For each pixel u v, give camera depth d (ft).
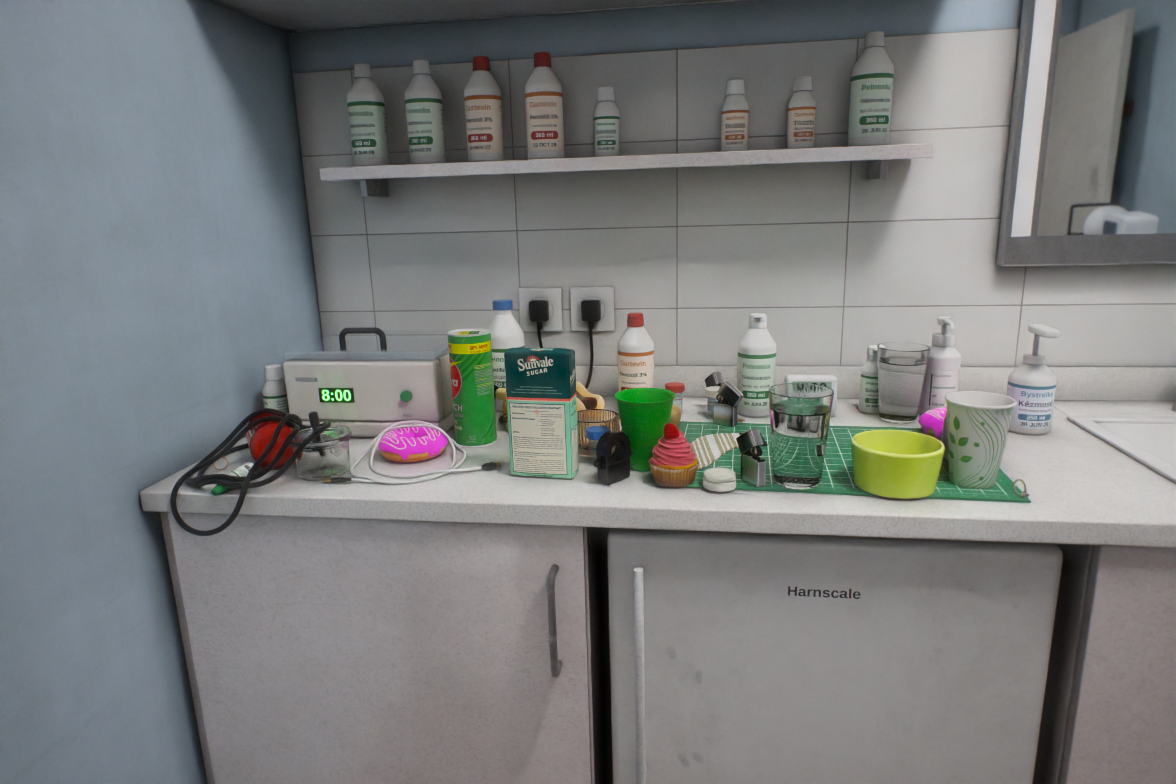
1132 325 4.301
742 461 3.272
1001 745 3.179
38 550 2.914
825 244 4.444
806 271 4.497
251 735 3.705
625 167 4.107
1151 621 2.904
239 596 3.515
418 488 3.344
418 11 4.224
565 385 3.286
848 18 4.155
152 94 3.498
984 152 4.200
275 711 3.647
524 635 3.335
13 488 2.806
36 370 2.899
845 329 4.544
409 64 4.567
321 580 3.426
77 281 3.086
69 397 3.051
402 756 3.598
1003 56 4.073
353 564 3.380
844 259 4.448
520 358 3.302
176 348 3.672
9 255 2.782
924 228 4.341
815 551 3.094
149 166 3.483
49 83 2.946
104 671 3.243
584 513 3.108
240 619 3.546
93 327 3.169
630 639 3.321
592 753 3.511
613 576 3.262
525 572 3.260
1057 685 3.190
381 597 3.400
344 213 4.837
